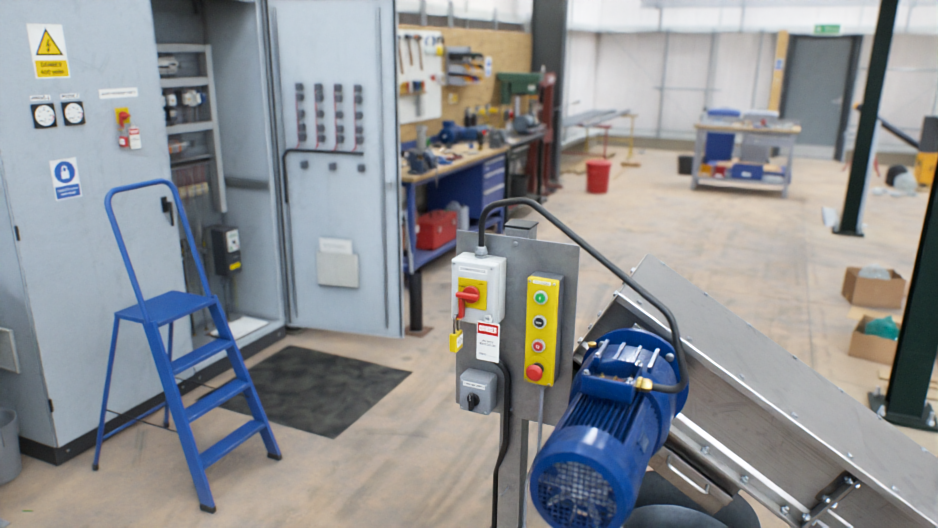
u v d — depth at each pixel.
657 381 1.475
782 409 1.637
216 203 4.285
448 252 6.413
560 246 1.521
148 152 3.287
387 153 3.940
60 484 2.981
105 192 3.104
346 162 4.017
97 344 3.172
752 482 1.743
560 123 9.513
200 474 2.784
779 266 6.138
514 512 1.779
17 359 2.990
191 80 3.926
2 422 3.077
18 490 2.937
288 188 4.158
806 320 4.916
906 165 11.548
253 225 4.334
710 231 7.288
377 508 2.856
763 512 2.866
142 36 3.171
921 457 1.828
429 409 3.639
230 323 4.393
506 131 7.373
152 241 3.379
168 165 3.435
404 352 4.311
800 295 5.417
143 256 3.342
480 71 7.344
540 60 9.387
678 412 1.652
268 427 3.136
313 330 4.622
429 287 5.477
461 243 1.621
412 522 2.775
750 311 5.070
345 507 2.859
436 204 6.697
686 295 1.925
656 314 1.717
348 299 4.285
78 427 3.140
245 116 4.124
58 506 2.840
